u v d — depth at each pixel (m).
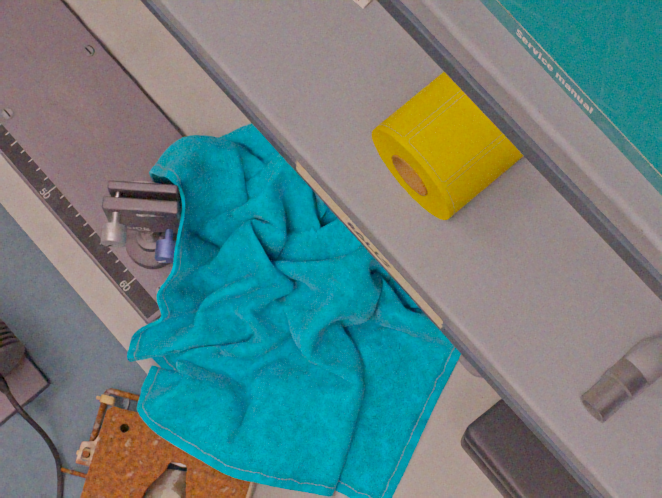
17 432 1.306
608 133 0.565
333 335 1.300
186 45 0.942
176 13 0.925
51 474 1.298
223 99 1.380
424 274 0.887
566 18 0.567
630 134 0.556
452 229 0.893
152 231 1.284
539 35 0.565
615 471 0.859
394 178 0.900
